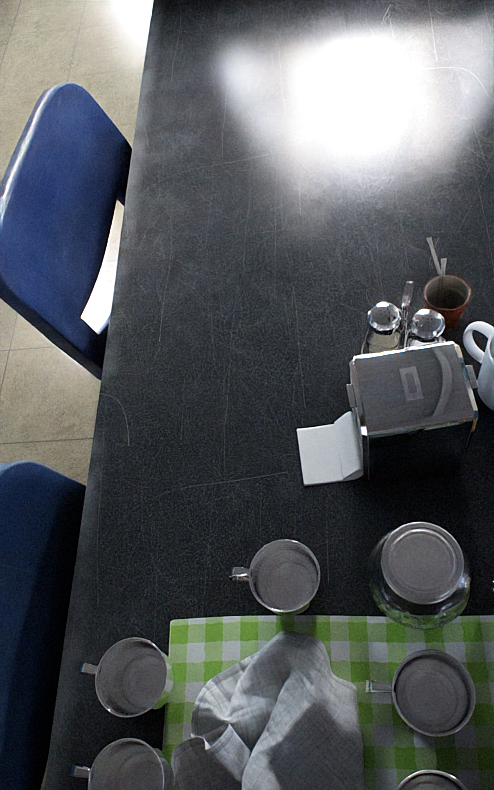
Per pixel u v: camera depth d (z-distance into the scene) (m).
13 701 0.799
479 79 1.084
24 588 0.833
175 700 0.721
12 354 1.928
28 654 0.833
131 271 1.014
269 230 1.008
